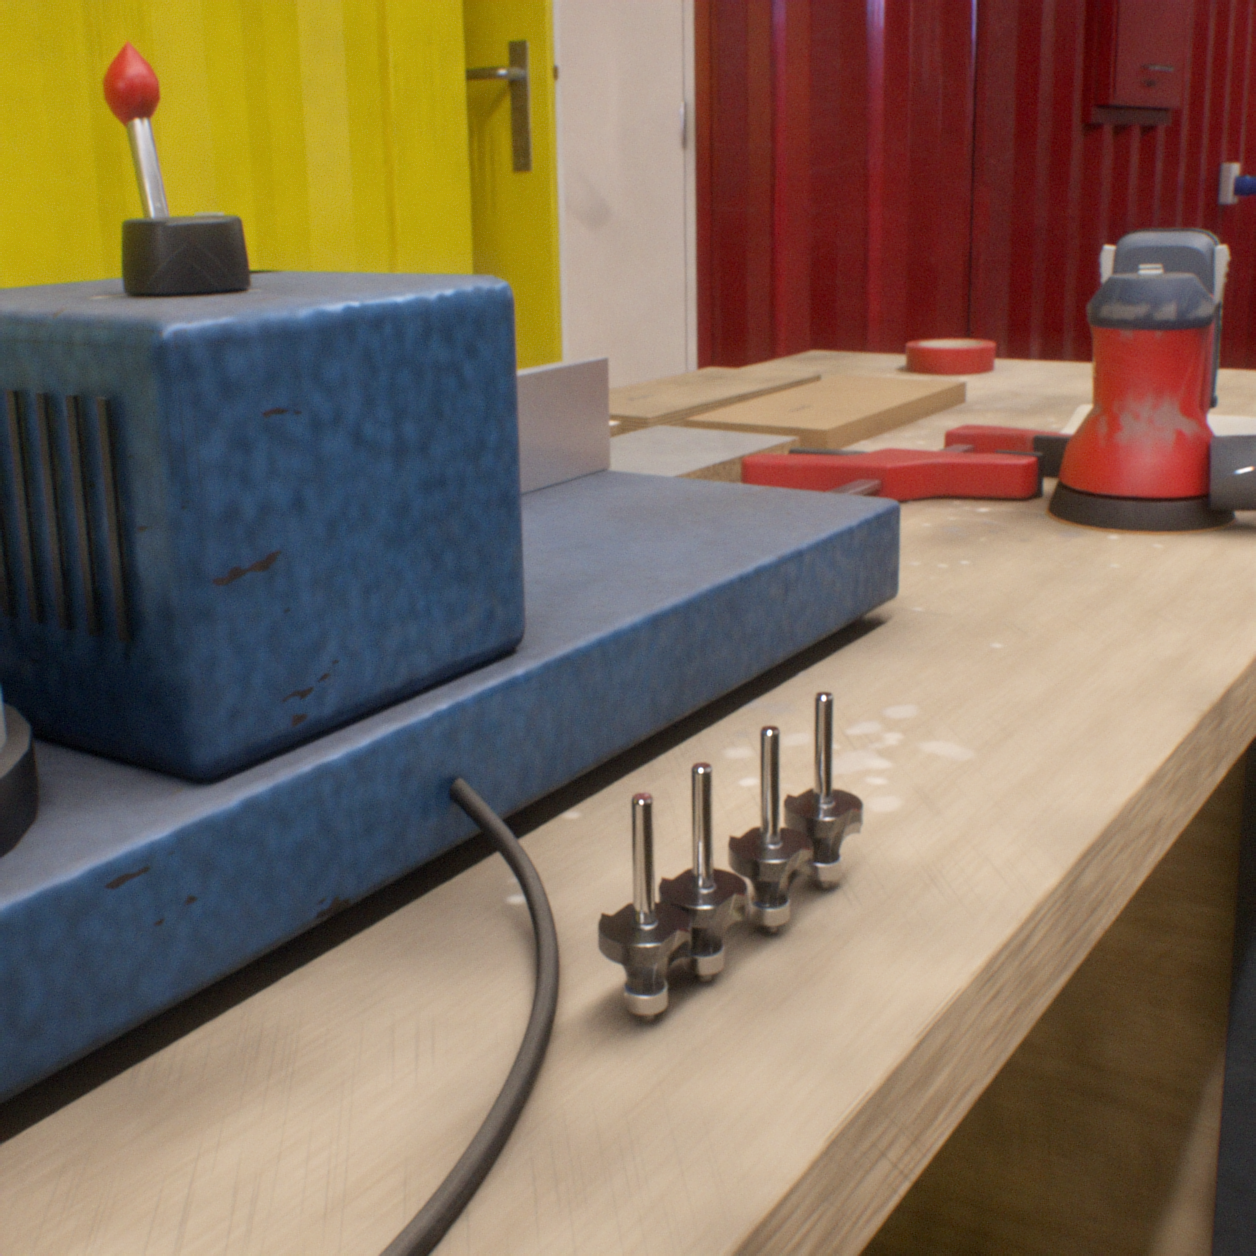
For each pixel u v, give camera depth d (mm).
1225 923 1207
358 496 494
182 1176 387
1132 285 1008
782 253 4178
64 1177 388
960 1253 1401
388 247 2752
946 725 679
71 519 464
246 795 456
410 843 517
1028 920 511
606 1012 456
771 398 1490
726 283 4295
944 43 3855
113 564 451
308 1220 369
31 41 2224
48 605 478
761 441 1261
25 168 2254
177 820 437
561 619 618
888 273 4013
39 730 495
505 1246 358
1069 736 662
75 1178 387
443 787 528
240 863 454
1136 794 607
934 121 3898
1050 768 628
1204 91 5393
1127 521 1012
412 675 524
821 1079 420
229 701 458
